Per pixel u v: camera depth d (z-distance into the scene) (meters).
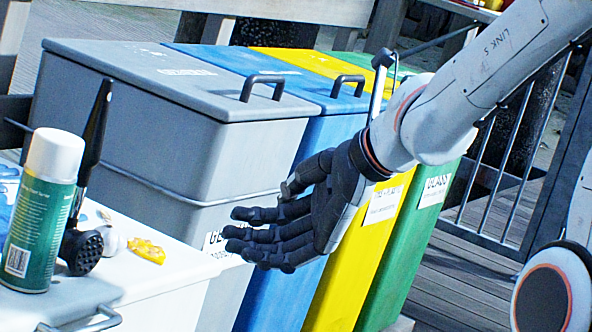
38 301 1.325
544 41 1.087
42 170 1.300
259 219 1.458
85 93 1.887
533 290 0.962
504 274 4.241
